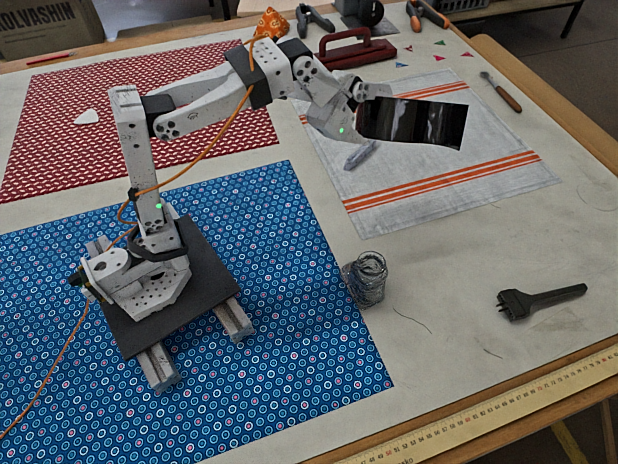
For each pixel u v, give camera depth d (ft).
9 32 7.583
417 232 1.956
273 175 2.203
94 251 1.785
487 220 1.997
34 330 1.658
